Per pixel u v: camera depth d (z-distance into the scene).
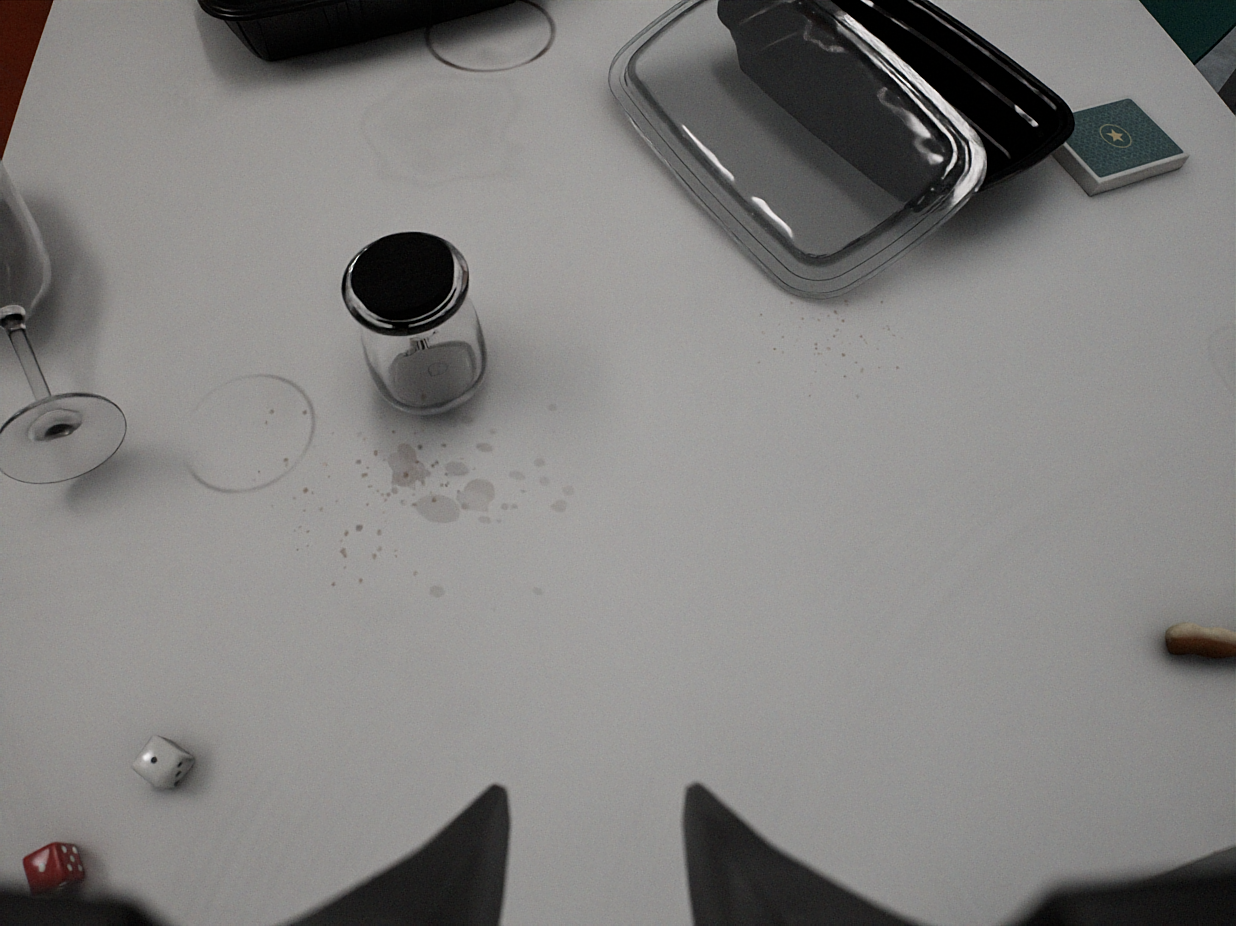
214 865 0.297
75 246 0.440
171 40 0.531
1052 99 0.468
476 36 0.537
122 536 0.359
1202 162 0.512
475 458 0.385
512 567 0.360
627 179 0.476
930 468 0.392
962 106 0.514
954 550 0.371
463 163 0.478
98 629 0.338
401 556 0.361
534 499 0.376
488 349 0.415
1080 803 0.319
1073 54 0.560
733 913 0.094
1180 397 0.418
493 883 0.117
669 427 0.397
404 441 0.388
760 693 0.338
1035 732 0.332
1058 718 0.335
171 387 0.398
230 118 0.493
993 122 0.501
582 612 0.352
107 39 0.531
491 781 0.317
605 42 0.538
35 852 0.280
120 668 0.331
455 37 0.536
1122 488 0.390
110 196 0.459
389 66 0.520
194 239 0.444
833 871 0.305
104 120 0.491
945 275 0.451
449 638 0.344
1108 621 0.357
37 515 0.362
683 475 0.385
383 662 0.338
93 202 0.456
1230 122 0.535
